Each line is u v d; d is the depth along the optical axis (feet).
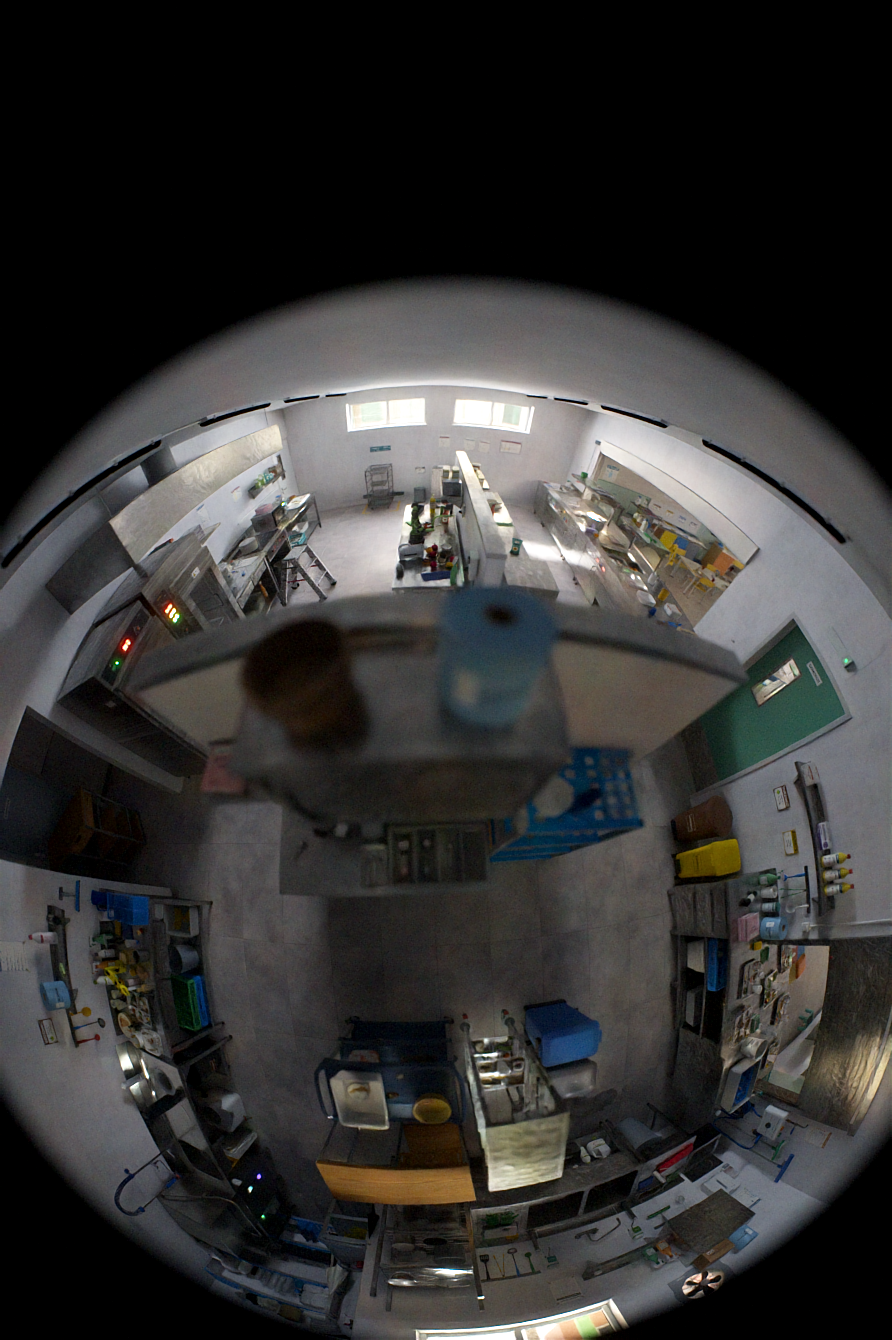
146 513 1.863
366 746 1.948
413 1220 3.215
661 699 3.033
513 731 2.048
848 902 3.056
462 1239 2.463
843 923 3.080
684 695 2.896
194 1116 3.264
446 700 1.984
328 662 1.885
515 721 2.070
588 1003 7.643
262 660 1.670
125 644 3.375
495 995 7.608
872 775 2.474
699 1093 4.953
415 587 7.573
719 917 6.065
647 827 9.168
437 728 2.013
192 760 7.051
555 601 2.223
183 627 5.099
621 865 8.781
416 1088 4.483
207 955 7.083
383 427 8.262
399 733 1.986
